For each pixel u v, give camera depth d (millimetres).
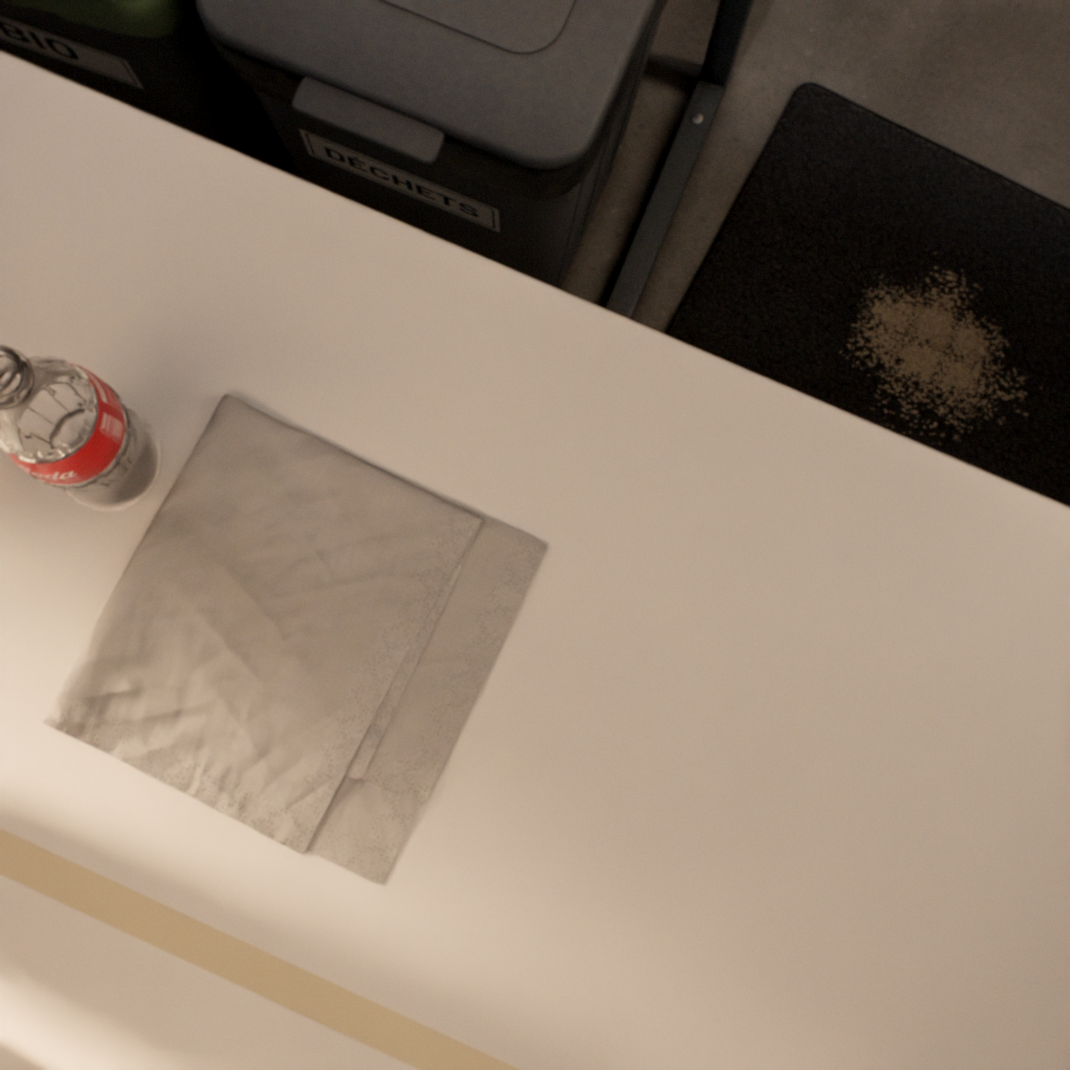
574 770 745
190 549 752
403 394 772
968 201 1688
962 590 760
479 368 775
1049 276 1675
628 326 778
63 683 742
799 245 1678
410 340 776
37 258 781
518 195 1162
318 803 740
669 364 776
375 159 1255
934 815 744
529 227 1269
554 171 1109
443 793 743
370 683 746
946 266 1676
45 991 728
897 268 1676
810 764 747
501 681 751
